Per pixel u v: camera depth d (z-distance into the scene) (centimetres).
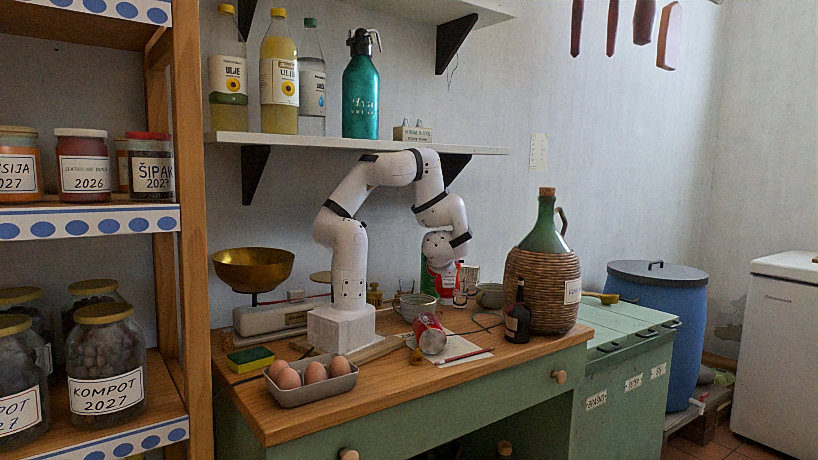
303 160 128.2
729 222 271.7
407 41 142.5
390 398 87.2
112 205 71.4
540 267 114.7
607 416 150.9
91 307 79.9
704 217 278.9
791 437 199.4
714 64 260.7
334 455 83.5
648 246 244.5
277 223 126.2
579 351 124.9
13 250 94.8
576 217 204.5
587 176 205.3
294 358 101.3
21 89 92.3
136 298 108.9
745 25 259.5
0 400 68.5
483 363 101.4
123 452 76.6
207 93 111.9
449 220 116.4
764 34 252.8
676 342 184.0
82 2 65.9
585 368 138.1
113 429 76.8
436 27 148.1
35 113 94.0
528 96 176.8
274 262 119.8
